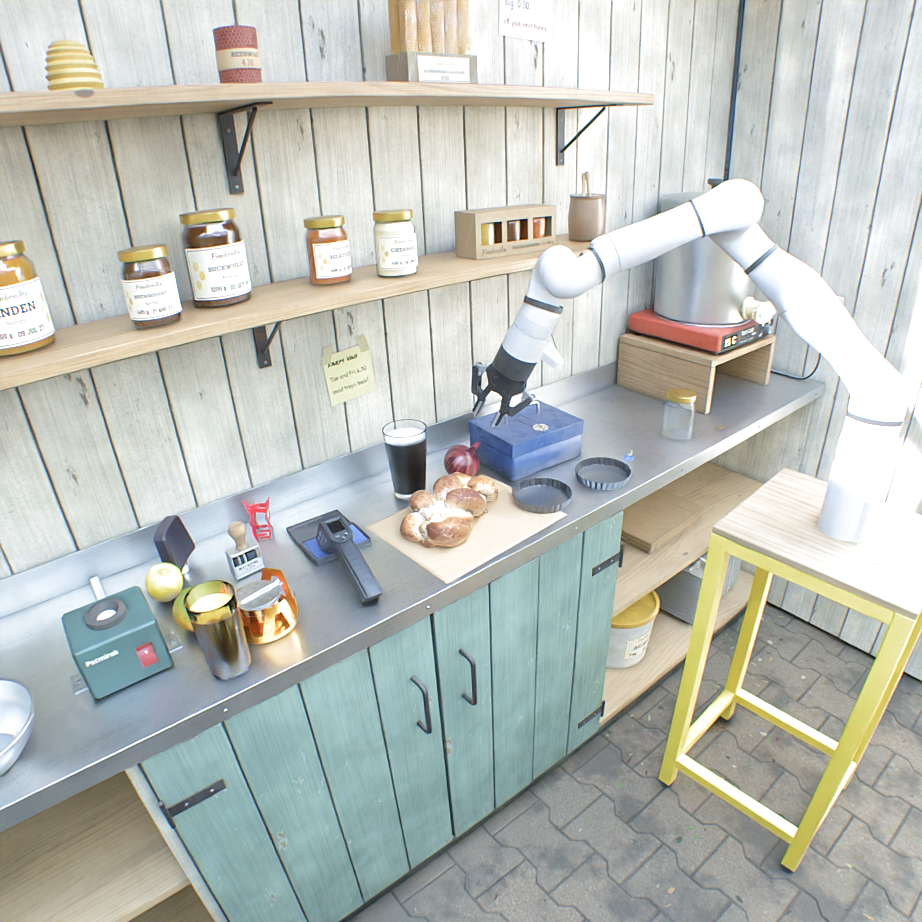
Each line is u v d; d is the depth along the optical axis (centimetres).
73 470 98.1
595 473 135.1
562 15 125.5
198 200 96.0
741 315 158.2
